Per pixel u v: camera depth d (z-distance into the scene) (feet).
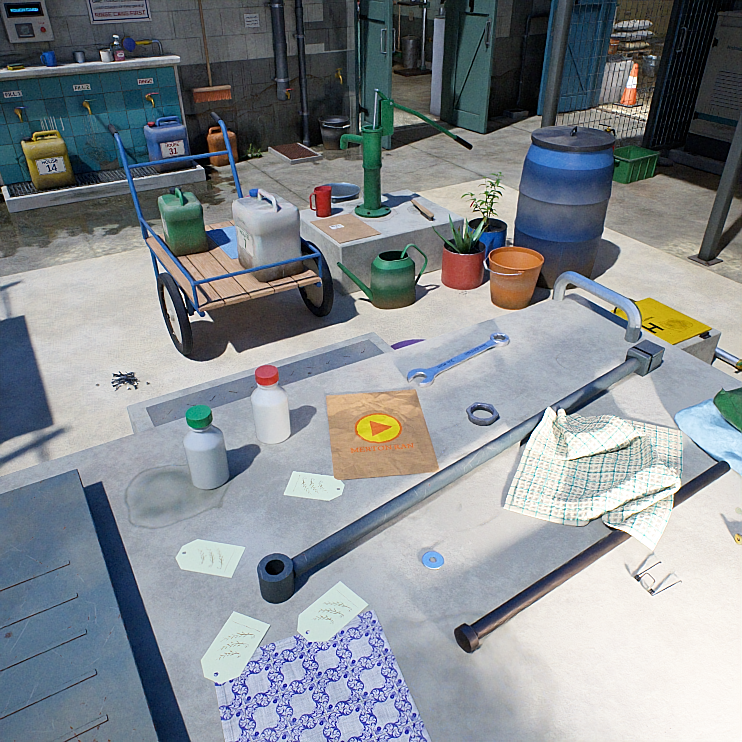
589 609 2.712
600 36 23.298
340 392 4.015
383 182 17.458
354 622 2.659
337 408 3.868
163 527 3.098
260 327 10.968
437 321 11.118
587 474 3.378
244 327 10.970
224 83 18.429
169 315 9.942
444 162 18.997
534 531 3.069
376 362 4.297
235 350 10.357
